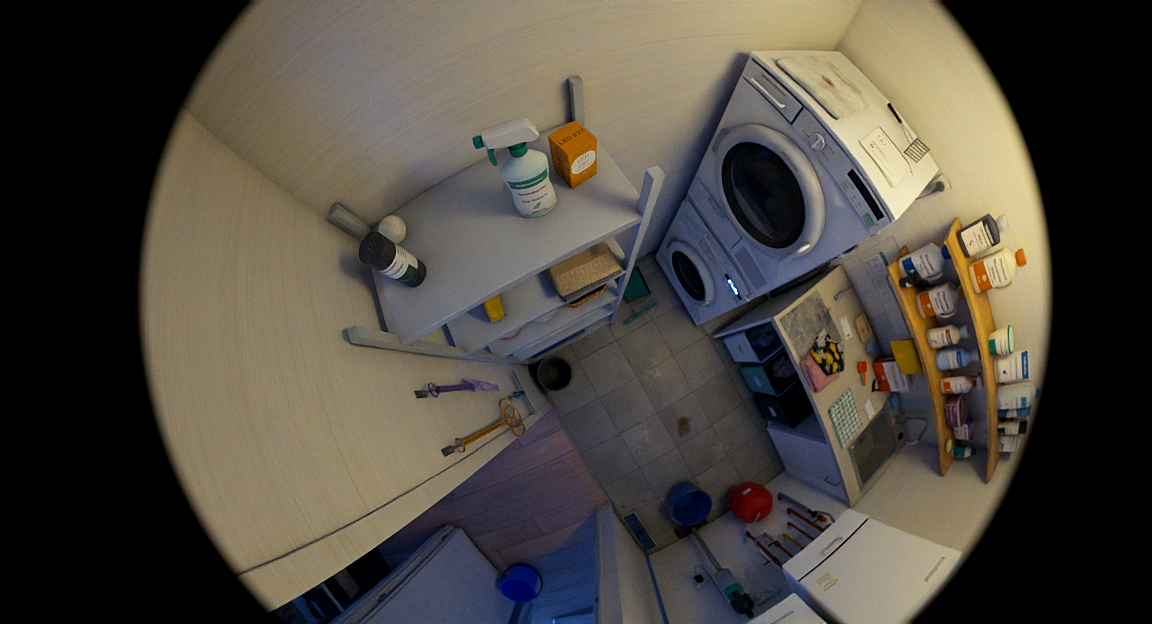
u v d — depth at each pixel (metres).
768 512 1.473
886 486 0.964
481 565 1.624
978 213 0.455
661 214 1.682
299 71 0.221
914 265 0.780
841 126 0.543
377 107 0.391
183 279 0.118
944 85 0.353
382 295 0.598
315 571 0.132
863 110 0.573
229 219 0.218
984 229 0.398
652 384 2.102
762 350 1.964
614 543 1.316
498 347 1.305
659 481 1.933
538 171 0.495
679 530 1.788
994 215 0.376
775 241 0.970
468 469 0.633
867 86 0.617
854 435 1.140
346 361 0.437
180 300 0.109
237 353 0.196
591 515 1.876
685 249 1.662
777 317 1.303
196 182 0.135
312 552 0.149
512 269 0.609
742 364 2.125
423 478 0.470
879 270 1.110
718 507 1.864
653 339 2.176
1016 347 0.333
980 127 0.290
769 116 0.711
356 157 0.452
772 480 1.893
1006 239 0.341
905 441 1.103
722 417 2.037
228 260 0.211
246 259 0.252
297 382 0.294
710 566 1.338
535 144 0.683
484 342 0.942
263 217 0.305
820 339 1.229
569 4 0.387
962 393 0.628
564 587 1.702
